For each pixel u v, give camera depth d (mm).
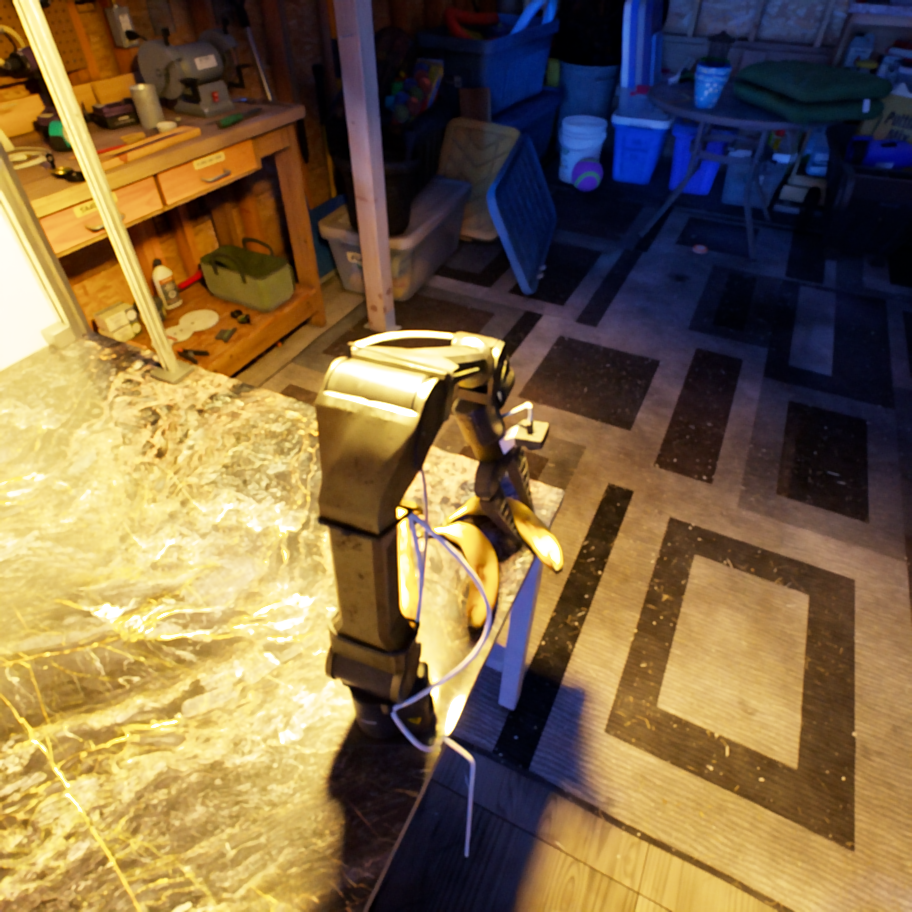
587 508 1908
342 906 547
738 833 1243
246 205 2780
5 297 1126
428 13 3645
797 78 2684
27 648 732
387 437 420
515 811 1272
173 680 703
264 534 867
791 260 3267
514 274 3109
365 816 601
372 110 2079
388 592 500
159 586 800
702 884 1180
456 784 1310
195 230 2631
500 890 1170
